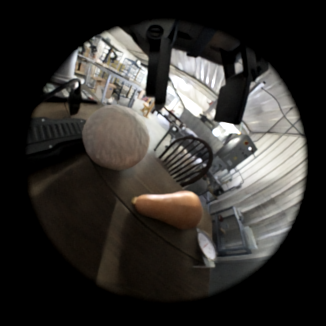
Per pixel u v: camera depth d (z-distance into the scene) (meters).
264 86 0.656
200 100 3.872
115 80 2.133
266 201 0.660
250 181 1.121
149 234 0.095
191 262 0.090
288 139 0.732
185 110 0.999
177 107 5.510
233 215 0.941
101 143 0.067
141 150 0.100
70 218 0.052
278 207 0.488
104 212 0.081
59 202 0.051
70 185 0.070
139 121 0.092
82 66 1.699
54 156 0.060
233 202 1.154
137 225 0.095
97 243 0.054
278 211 0.458
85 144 0.070
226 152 1.118
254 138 1.745
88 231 0.056
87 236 0.053
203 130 1.001
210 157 0.545
